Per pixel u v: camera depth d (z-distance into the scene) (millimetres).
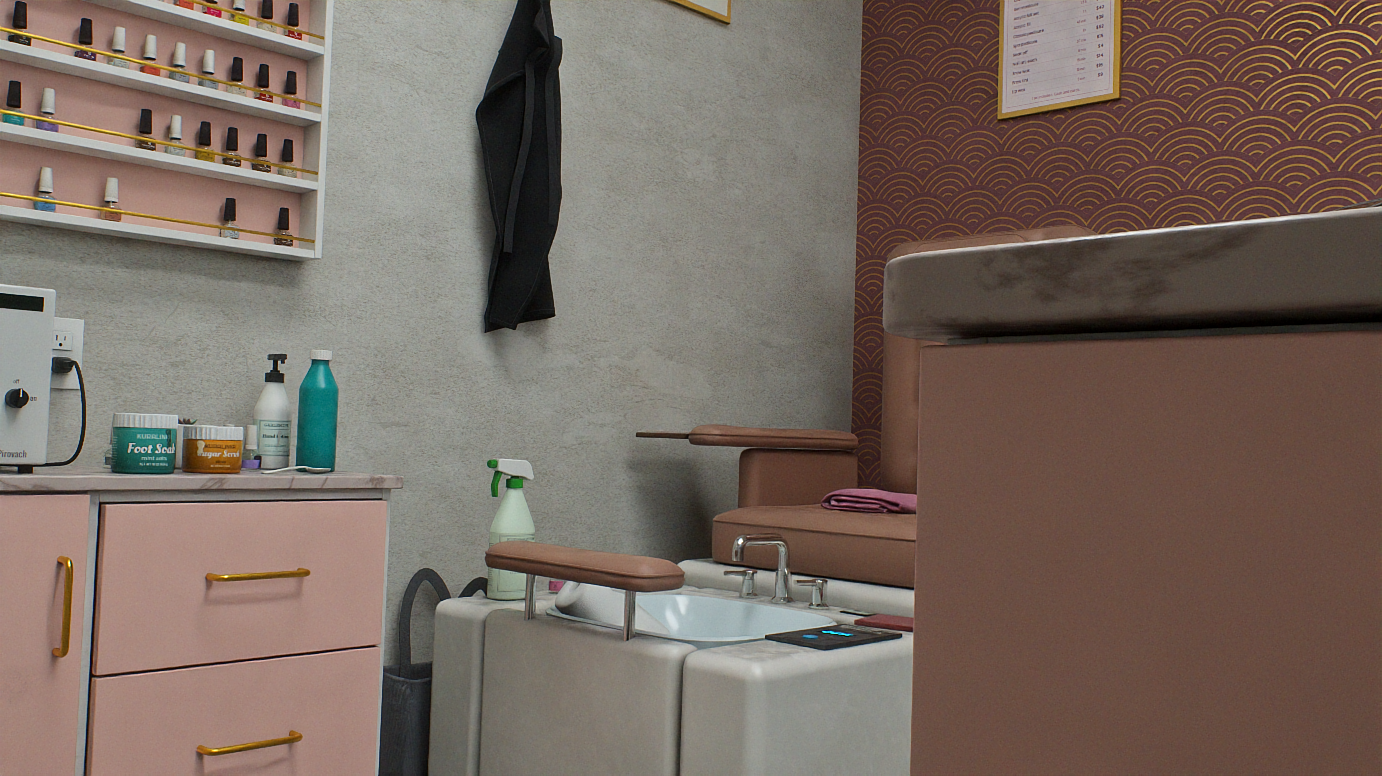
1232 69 2751
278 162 2203
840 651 1770
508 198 2482
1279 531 321
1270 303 317
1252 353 328
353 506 1892
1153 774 341
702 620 2299
